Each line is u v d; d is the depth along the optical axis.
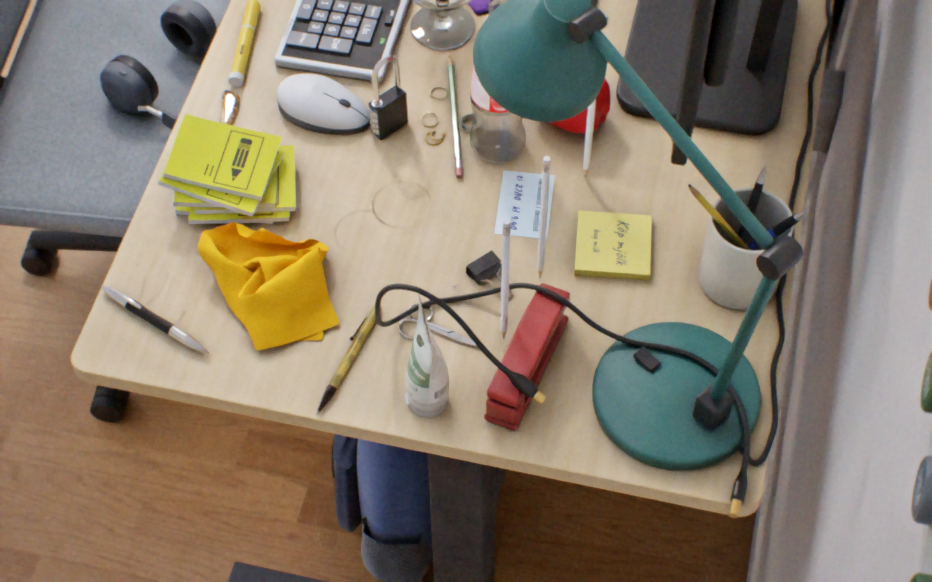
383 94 1.679
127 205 2.000
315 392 1.523
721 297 1.566
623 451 1.483
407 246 1.623
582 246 1.610
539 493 2.275
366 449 1.956
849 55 2.247
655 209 1.649
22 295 2.482
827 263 1.954
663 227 1.636
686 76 1.431
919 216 1.213
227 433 2.336
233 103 1.729
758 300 1.289
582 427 1.499
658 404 1.486
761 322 1.567
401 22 1.796
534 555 2.219
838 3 2.731
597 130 1.713
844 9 2.544
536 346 1.488
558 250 1.619
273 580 2.156
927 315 1.080
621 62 1.251
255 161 1.630
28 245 2.483
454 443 1.489
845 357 1.545
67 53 2.136
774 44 1.766
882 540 1.089
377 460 1.946
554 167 1.683
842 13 2.574
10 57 2.777
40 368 2.403
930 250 1.123
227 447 2.322
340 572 2.206
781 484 2.011
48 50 2.144
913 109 1.379
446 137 1.708
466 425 1.501
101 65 2.126
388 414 1.508
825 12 1.813
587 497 2.271
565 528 2.243
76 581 2.200
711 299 1.583
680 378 1.501
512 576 2.201
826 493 1.485
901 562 0.994
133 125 2.070
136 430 2.339
